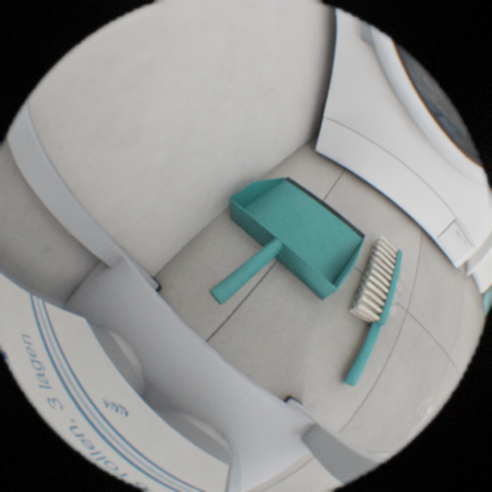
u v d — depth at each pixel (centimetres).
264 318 29.8
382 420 17.3
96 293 18.6
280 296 31.5
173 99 16.1
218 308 30.8
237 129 27.6
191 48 12.0
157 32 7.7
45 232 12.3
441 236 30.8
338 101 31.9
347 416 20.0
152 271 32.5
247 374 25.6
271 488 11.7
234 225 38.3
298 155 49.5
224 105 22.1
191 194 29.4
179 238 33.7
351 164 42.9
